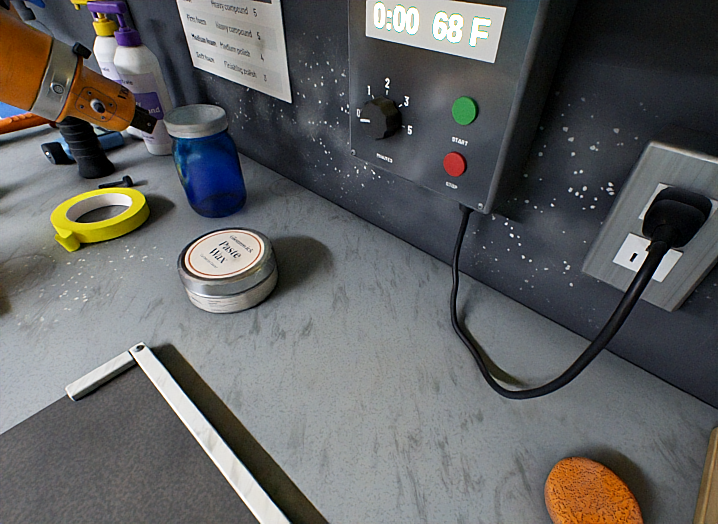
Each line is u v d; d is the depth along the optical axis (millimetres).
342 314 403
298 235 506
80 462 282
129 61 570
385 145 363
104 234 478
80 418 307
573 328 394
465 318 402
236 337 377
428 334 386
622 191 258
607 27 257
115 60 575
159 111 625
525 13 233
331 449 297
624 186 256
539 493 278
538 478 285
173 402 310
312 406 324
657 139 234
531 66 249
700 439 311
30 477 274
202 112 472
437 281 445
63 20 981
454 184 332
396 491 276
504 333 388
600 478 266
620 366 362
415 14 279
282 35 465
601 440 308
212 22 548
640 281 190
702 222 215
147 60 582
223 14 522
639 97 263
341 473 284
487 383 344
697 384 335
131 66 573
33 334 373
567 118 300
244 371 348
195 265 388
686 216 213
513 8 236
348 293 427
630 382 349
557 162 322
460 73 279
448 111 301
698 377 331
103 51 619
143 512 259
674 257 255
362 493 275
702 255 244
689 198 223
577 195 324
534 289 402
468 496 275
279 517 251
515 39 243
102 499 264
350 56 339
